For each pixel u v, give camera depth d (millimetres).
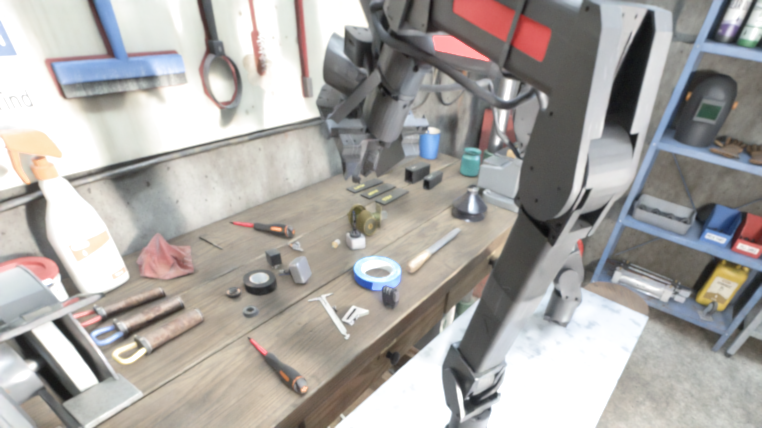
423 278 948
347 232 1071
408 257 1009
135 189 862
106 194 821
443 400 649
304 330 778
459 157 2018
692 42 2075
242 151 1030
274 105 1030
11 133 603
